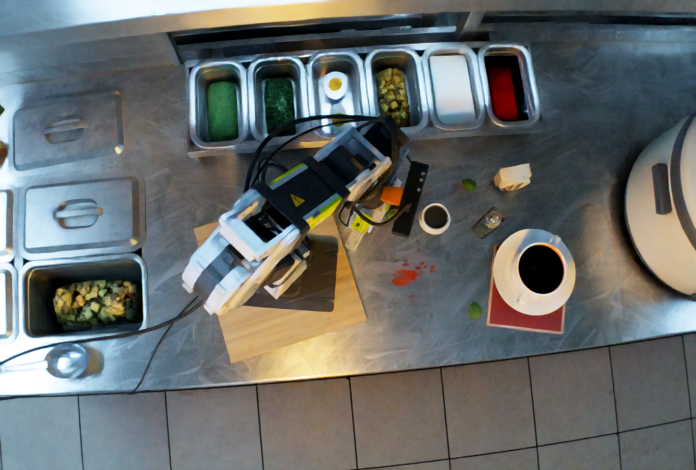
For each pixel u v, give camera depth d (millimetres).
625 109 1210
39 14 506
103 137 1153
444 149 1180
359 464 1917
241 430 1928
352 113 1157
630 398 1976
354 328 1110
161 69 1197
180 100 1185
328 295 1097
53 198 1125
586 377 1988
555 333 1116
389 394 1963
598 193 1172
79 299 1159
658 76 1229
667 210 967
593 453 1938
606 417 1962
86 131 1155
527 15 1180
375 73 1174
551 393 1975
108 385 1077
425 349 1106
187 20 521
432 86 1173
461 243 1145
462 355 1105
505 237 1150
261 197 731
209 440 1918
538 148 1187
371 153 969
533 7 545
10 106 1175
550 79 1217
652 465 1932
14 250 1116
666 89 1223
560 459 1932
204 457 1907
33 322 1124
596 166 1183
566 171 1179
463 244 1145
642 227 1079
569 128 1197
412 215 977
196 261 707
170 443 1912
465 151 1181
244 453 1914
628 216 1125
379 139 921
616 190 1175
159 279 1117
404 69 1169
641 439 1949
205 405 1940
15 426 1903
